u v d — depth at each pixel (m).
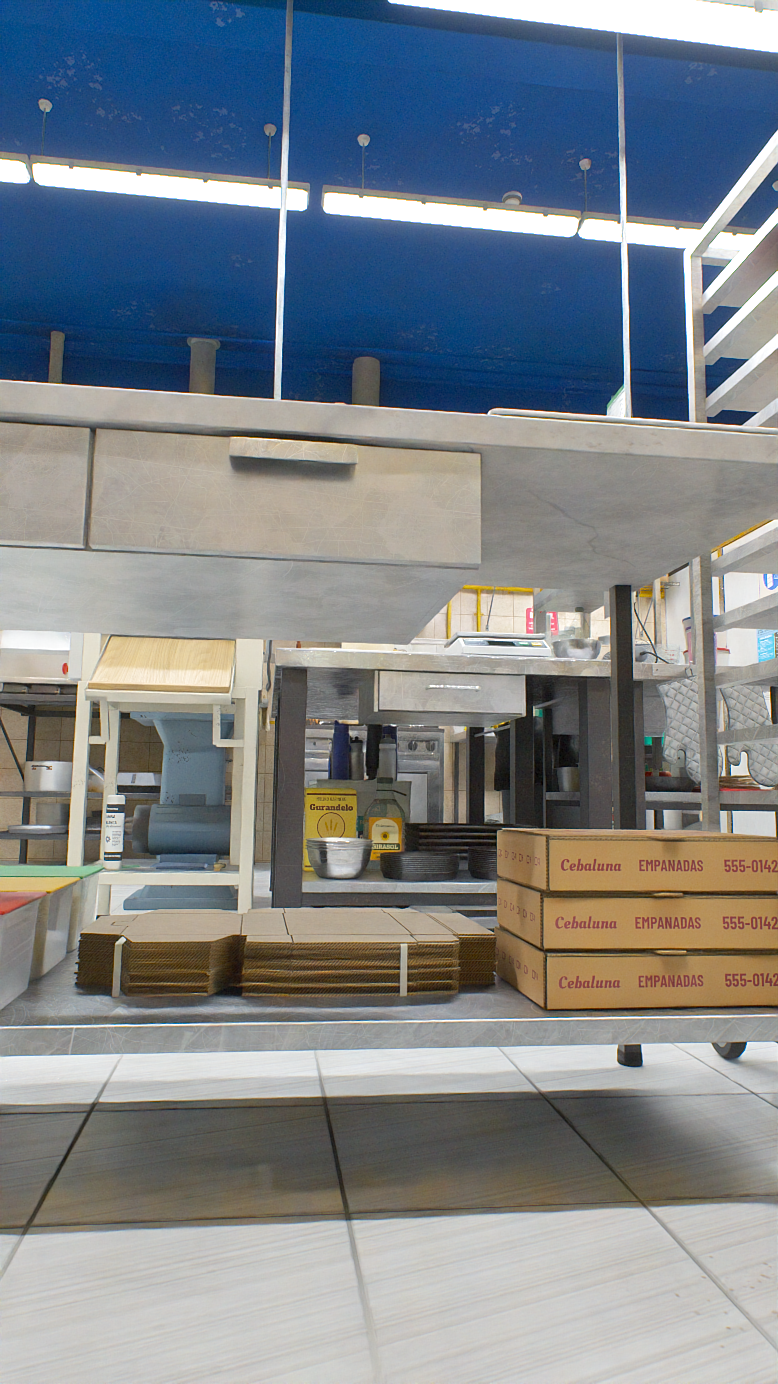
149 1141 1.159
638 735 2.797
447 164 4.390
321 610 1.250
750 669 1.535
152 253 5.151
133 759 5.988
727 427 1.062
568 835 1.034
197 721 3.609
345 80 3.885
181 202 4.703
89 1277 0.832
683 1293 0.821
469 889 2.697
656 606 3.874
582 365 6.381
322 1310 0.784
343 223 4.854
